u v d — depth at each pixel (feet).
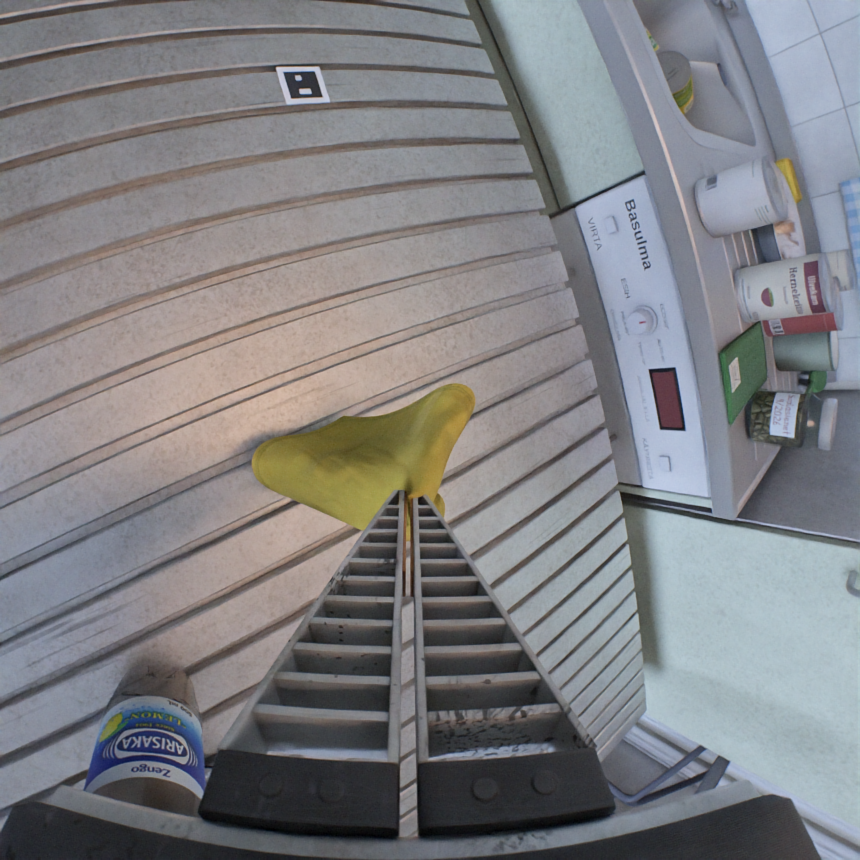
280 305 0.963
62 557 0.725
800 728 1.463
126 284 0.779
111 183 0.736
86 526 0.784
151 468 0.829
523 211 1.363
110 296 0.763
